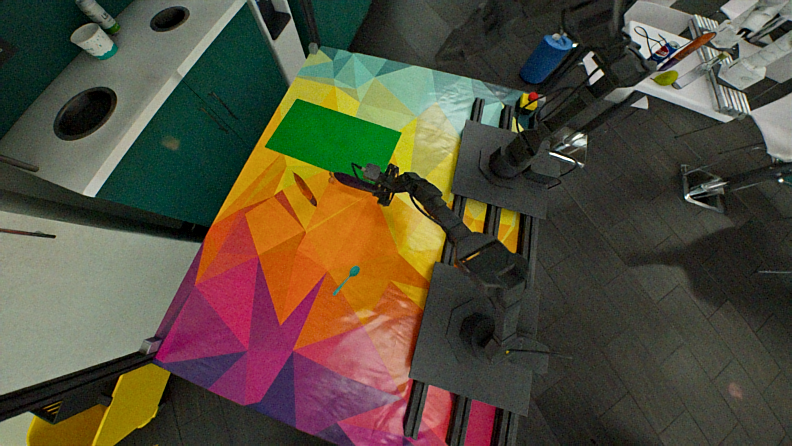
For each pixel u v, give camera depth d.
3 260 0.484
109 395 0.880
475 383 0.584
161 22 0.819
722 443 1.093
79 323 0.681
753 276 1.389
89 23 0.744
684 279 1.391
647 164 1.671
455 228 0.439
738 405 1.150
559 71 0.805
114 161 0.618
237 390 0.616
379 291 0.703
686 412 1.152
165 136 0.758
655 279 1.393
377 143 0.875
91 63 0.727
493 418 0.594
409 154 0.862
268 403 0.607
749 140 1.759
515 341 0.460
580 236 1.489
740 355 1.236
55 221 0.567
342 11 1.630
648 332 1.293
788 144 1.219
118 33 0.773
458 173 0.784
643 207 1.556
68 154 0.605
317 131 0.894
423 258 0.736
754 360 1.223
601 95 0.444
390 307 0.688
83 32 0.691
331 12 1.486
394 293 0.701
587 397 1.191
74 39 0.673
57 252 0.587
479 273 0.354
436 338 0.619
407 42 2.095
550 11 0.246
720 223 1.514
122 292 0.798
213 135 0.951
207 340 0.657
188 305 0.689
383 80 0.985
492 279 0.337
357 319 0.677
